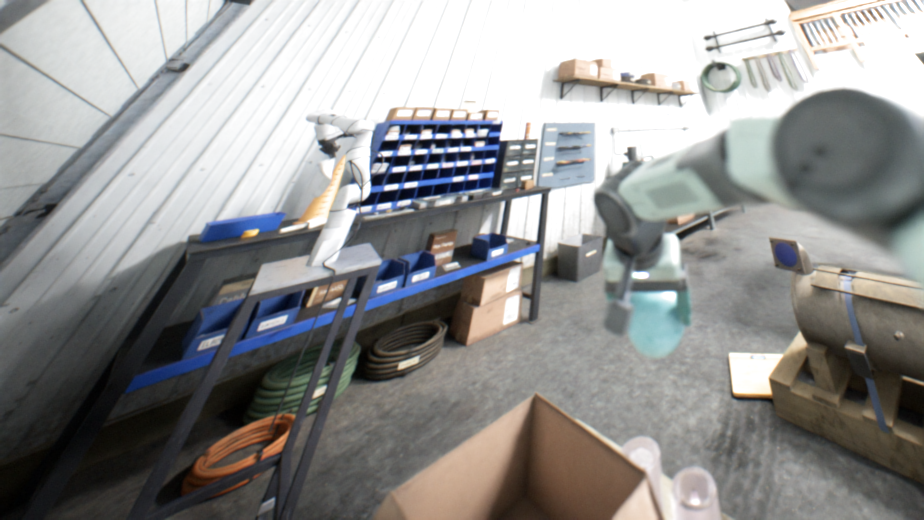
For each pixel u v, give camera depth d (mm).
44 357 1265
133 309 1432
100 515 1055
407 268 1787
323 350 1205
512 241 2423
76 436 1002
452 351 1802
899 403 1286
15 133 604
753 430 1215
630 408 1348
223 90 1929
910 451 1041
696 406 1338
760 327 1851
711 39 7375
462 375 1605
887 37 5184
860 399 1324
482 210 2644
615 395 1421
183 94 1813
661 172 303
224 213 1719
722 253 3030
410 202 2083
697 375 1510
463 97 2959
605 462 430
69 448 988
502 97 3270
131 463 1234
